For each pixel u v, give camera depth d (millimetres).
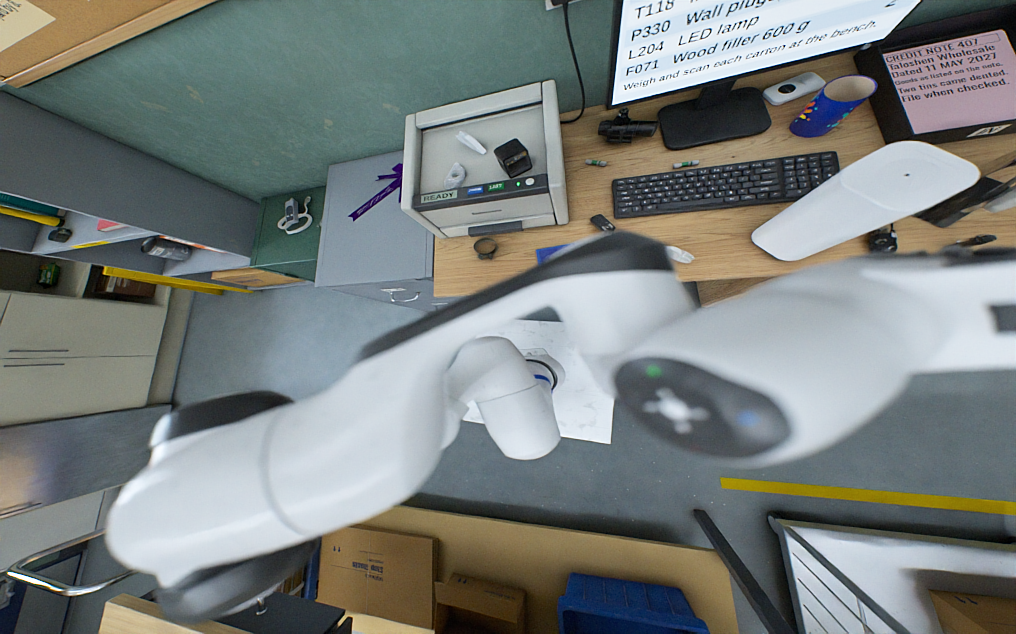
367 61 679
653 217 705
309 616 698
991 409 993
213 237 1141
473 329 198
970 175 372
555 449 1319
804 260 607
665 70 580
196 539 154
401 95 771
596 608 856
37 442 1460
